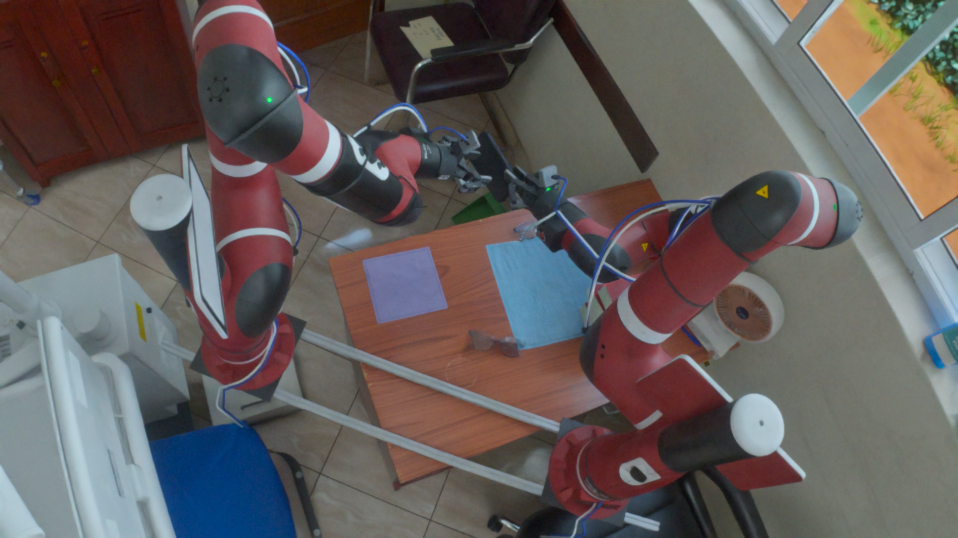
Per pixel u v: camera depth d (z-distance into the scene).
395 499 1.829
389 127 2.461
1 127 1.633
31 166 1.860
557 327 1.385
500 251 1.444
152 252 2.013
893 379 1.049
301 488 1.772
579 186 2.080
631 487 0.994
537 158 2.334
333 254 2.157
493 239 1.456
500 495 1.899
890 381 1.057
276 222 0.938
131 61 1.696
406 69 1.998
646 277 0.859
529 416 1.260
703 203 0.801
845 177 1.150
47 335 0.591
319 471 1.818
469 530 1.830
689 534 1.430
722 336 1.432
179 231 0.669
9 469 0.747
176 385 1.443
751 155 1.278
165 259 0.728
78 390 0.611
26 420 0.786
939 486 0.975
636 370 0.931
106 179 2.096
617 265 1.047
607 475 1.029
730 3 1.324
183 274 0.766
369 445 1.887
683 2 1.326
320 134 0.670
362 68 2.580
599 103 1.808
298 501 1.636
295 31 2.410
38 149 1.813
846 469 1.216
